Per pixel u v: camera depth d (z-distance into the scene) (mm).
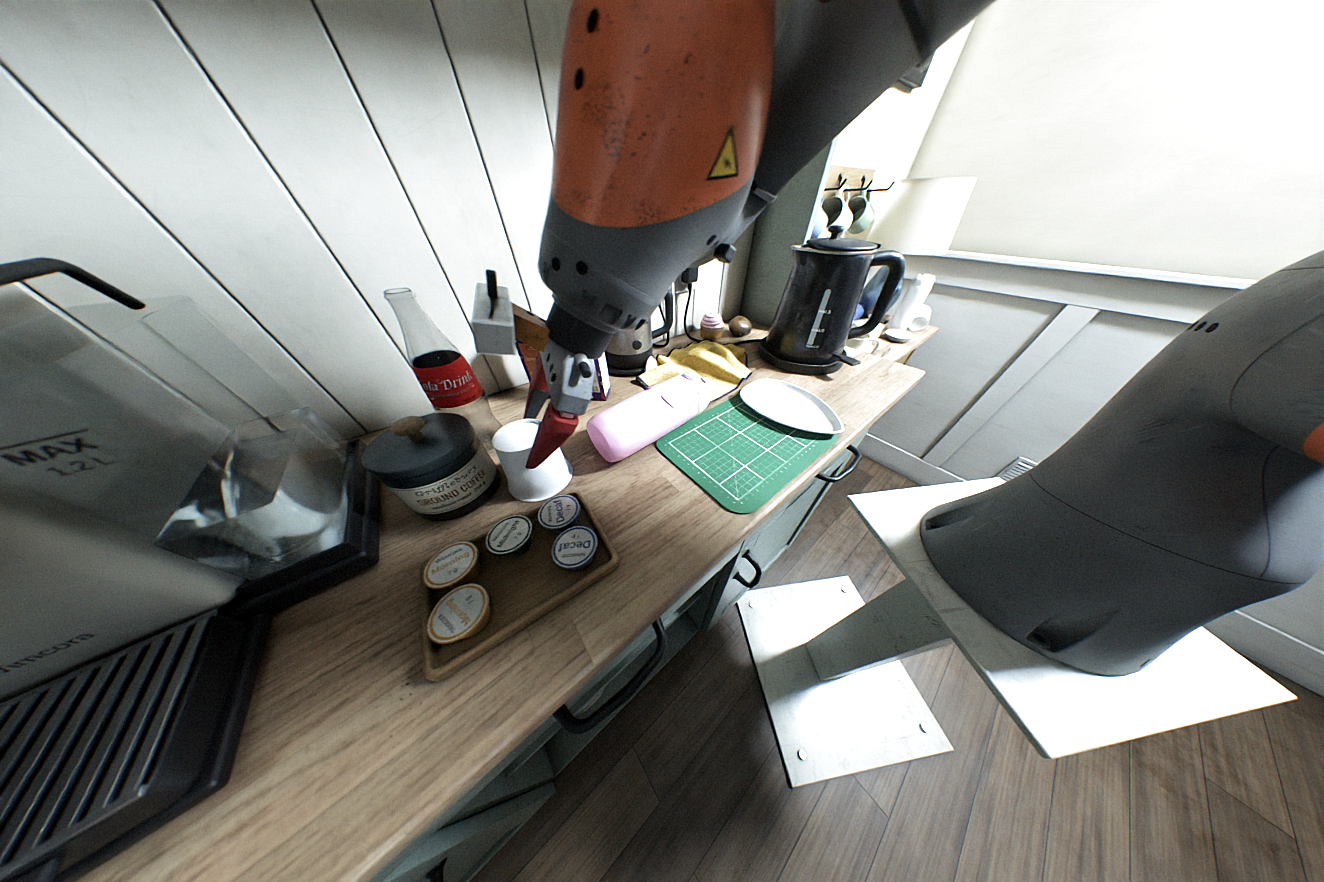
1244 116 631
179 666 181
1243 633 909
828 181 773
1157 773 737
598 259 184
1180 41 646
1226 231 692
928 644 511
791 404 474
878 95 179
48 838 146
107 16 200
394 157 307
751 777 731
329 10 245
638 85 136
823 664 842
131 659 184
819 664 863
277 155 265
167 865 152
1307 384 190
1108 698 311
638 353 532
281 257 296
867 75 166
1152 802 702
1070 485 308
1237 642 925
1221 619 930
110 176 228
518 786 507
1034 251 913
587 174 161
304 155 274
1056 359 969
